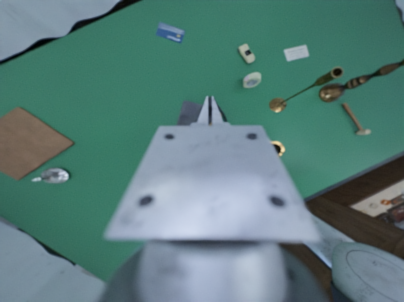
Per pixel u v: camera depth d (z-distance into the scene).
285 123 0.379
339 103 0.384
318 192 0.442
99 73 0.308
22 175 0.330
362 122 0.404
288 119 0.378
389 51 0.369
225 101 0.350
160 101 0.333
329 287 0.514
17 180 0.332
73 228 0.376
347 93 0.380
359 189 0.873
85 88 0.311
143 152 0.354
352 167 0.433
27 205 0.350
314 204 0.928
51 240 0.376
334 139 0.405
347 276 0.137
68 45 0.292
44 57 0.291
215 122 0.088
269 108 0.366
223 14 0.310
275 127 0.378
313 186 0.432
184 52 0.317
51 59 0.293
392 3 0.344
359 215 0.715
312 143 0.400
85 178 0.352
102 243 0.394
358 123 0.383
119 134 0.339
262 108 0.364
